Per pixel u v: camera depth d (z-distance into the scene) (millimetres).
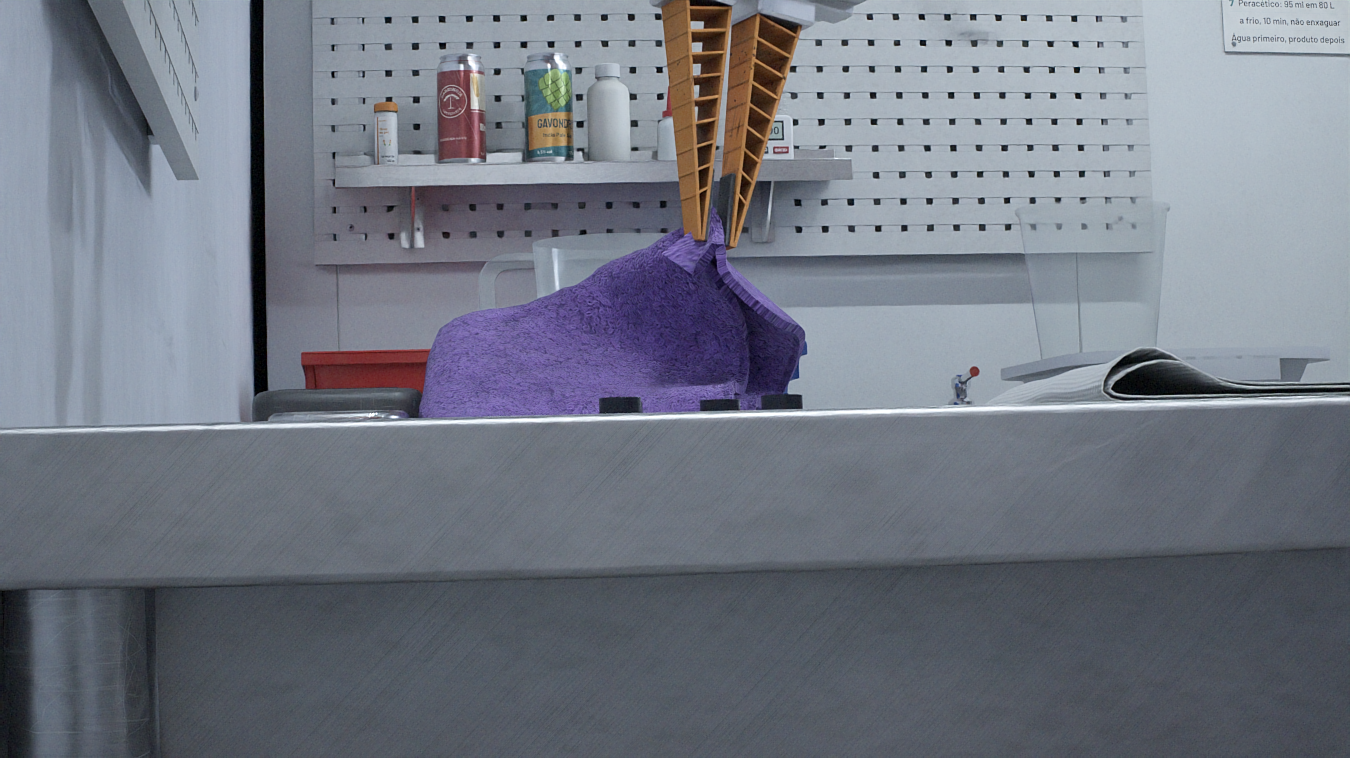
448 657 705
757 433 650
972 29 3760
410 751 703
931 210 3739
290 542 635
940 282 3767
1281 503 665
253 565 633
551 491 643
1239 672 731
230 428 635
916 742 719
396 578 638
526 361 1130
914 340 3758
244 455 634
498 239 3665
